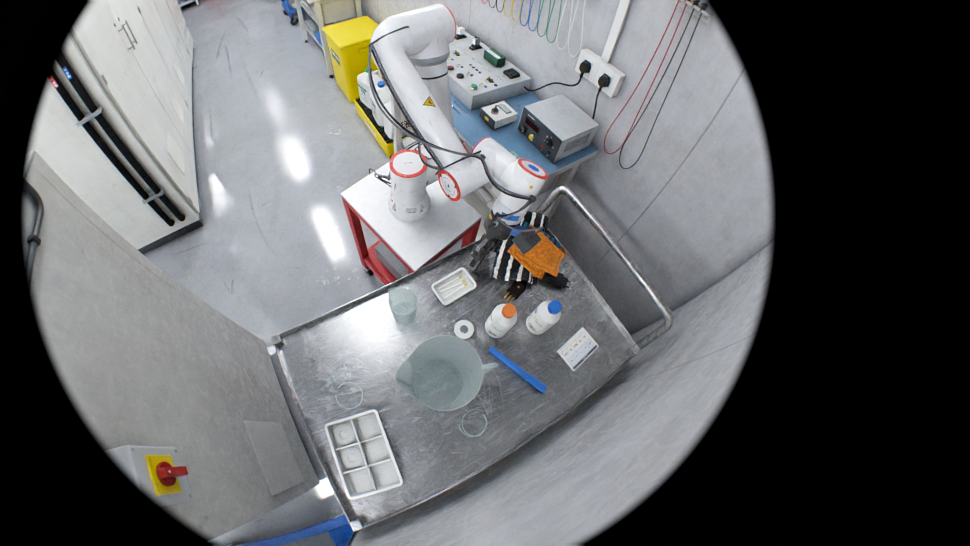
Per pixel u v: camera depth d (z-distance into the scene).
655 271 1.043
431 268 0.927
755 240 0.622
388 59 0.742
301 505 1.140
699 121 0.697
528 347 0.786
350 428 0.692
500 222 0.777
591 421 0.588
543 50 1.151
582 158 1.078
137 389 0.492
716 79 0.595
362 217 1.177
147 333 0.623
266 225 2.002
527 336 0.802
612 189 1.127
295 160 2.305
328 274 1.802
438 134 0.739
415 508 0.659
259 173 2.255
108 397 0.401
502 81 1.222
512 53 1.319
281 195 2.131
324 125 2.502
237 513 0.541
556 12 0.999
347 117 2.542
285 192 2.144
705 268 0.822
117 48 1.272
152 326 0.657
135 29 1.580
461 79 1.233
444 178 0.762
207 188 2.206
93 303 0.477
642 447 0.323
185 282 1.792
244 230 1.988
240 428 0.819
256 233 1.972
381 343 0.815
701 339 0.511
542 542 0.252
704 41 0.579
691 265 0.876
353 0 2.437
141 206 1.622
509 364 0.753
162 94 1.882
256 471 0.749
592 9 0.861
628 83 0.877
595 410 0.643
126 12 1.455
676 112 0.758
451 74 1.255
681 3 0.583
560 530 0.257
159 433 0.482
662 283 1.024
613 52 0.874
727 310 0.511
